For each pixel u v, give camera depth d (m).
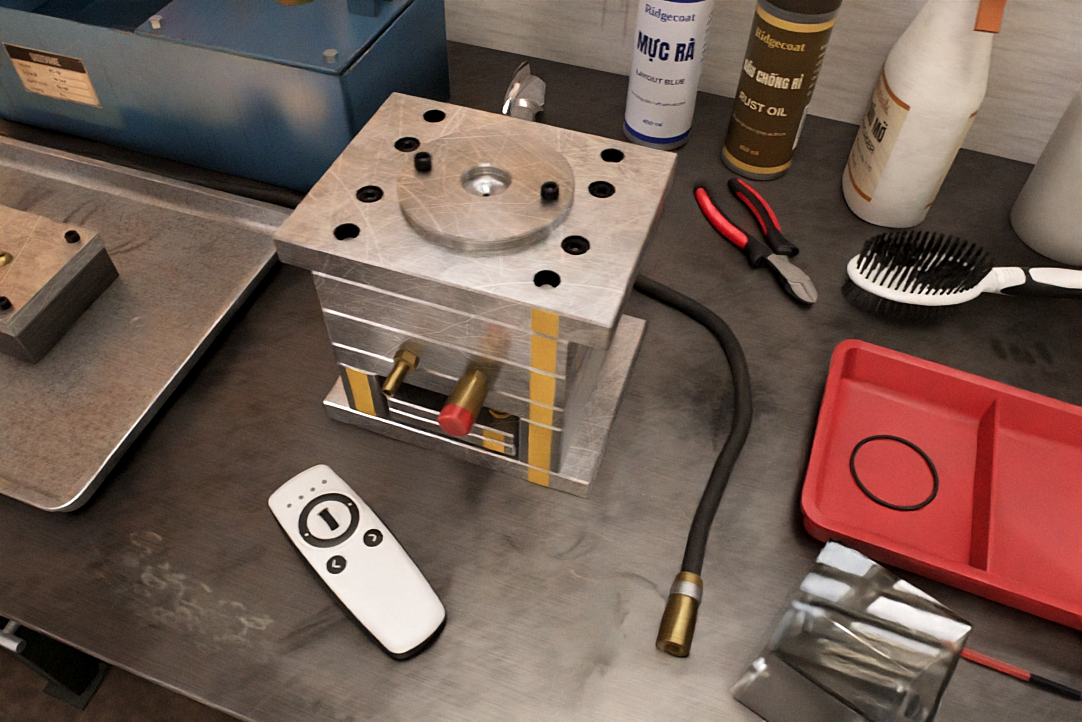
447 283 0.405
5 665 1.262
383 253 0.417
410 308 0.430
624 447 0.545
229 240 0.663
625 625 0.466
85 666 1.223
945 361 0.600
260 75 0.622
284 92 0.627
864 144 0.673
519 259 0.416
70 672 1.191
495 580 0.483
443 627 0.464
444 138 0.469
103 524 0.500
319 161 0.672
